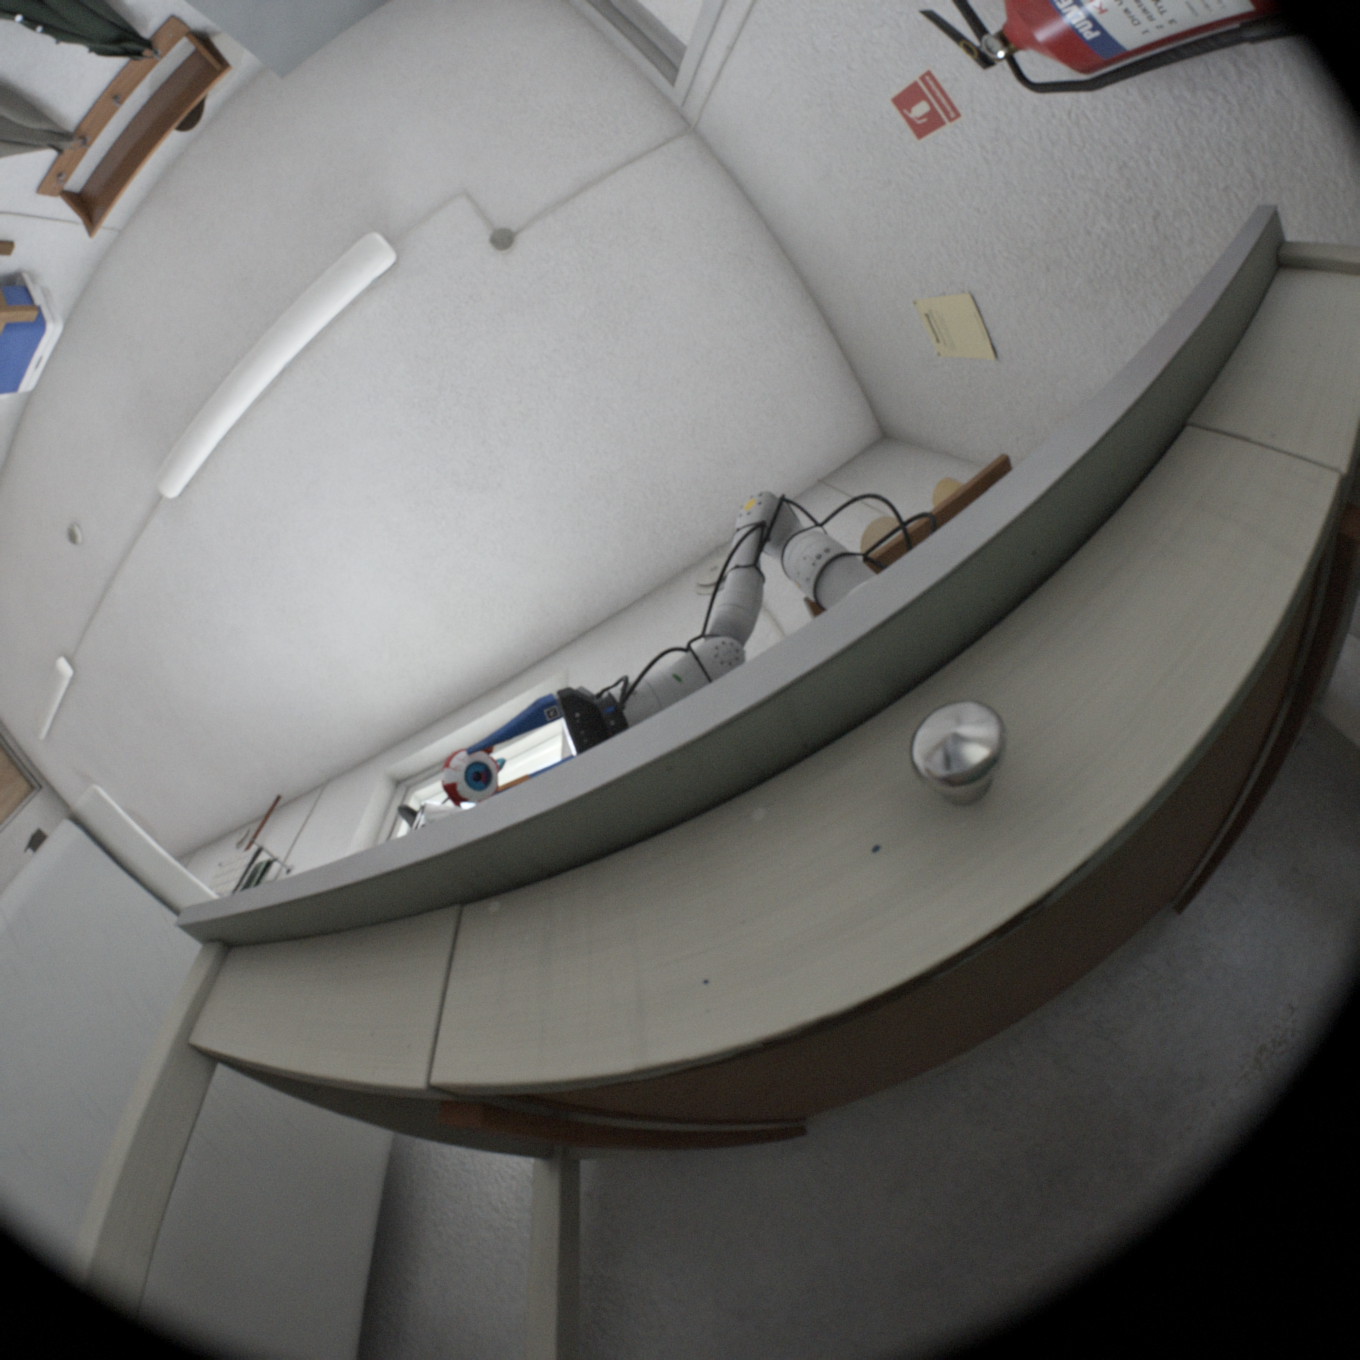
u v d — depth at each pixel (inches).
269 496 61.92
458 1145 9.98
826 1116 9.28
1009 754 4.31
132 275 49.57
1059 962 4.70
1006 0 6.06
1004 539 5.61
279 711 74.63
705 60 32.68
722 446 59.65
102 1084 5.59
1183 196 6.98
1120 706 3.46
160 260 49.32
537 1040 4.70
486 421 58.87
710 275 52.62
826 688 6.38
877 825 4.93
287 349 52.11
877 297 40.27
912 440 51.44
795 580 27.34
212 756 79.89
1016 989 4.81
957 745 4.10
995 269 23.61
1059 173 13.46
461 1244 8.06
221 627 69.27
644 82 43.75
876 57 18.17
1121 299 14.70
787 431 58.82
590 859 7.59
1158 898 5.04
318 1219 6.41
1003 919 2.92
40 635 72.37
